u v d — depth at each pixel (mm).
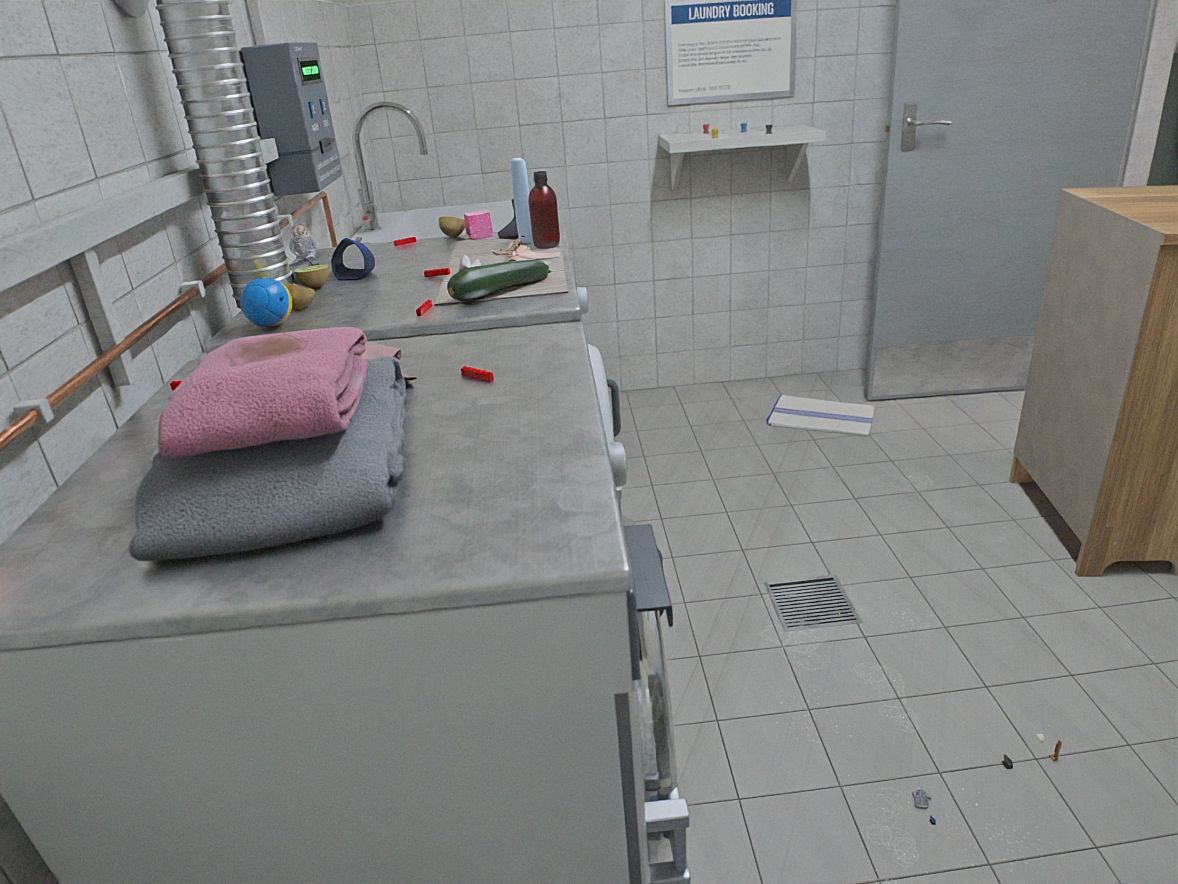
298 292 1262
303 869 734
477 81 2713
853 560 2164
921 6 2406
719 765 1594
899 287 2826
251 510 657
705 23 2671
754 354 3262
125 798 675
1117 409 1809
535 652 631
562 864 757
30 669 603
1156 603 1908
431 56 2665
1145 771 1489
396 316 1218
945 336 2917
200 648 605
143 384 1093
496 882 763
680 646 1914
